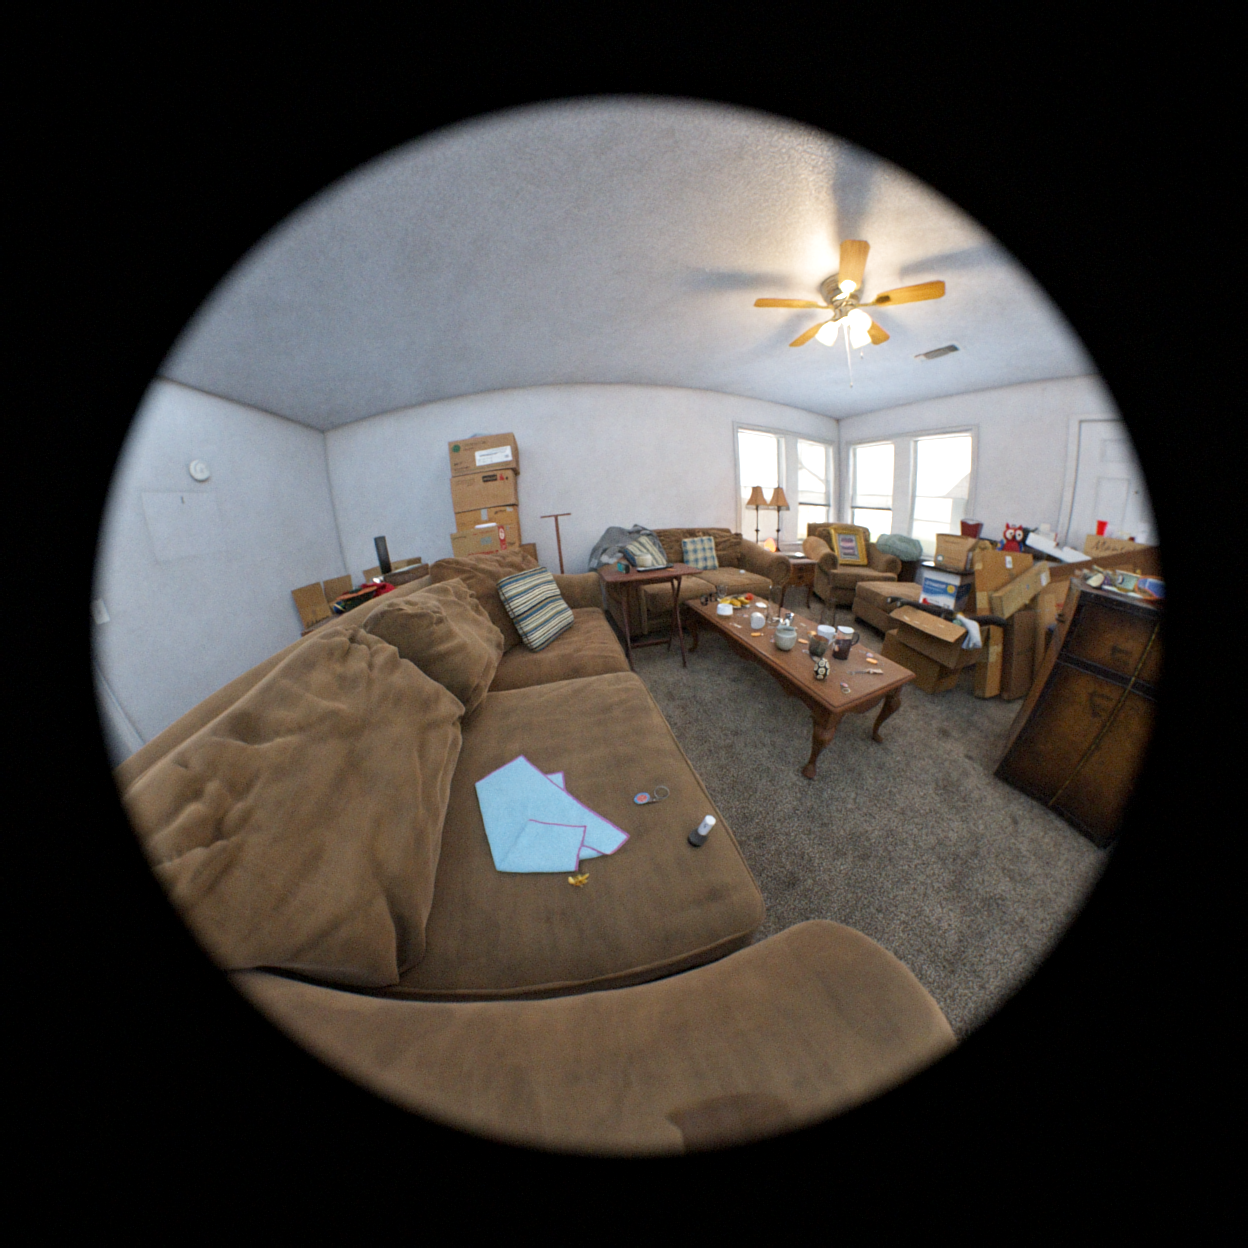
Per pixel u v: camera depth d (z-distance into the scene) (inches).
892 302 30.63
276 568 58.46
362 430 78.79
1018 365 33.40
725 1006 5.71
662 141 12.30
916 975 11.70
